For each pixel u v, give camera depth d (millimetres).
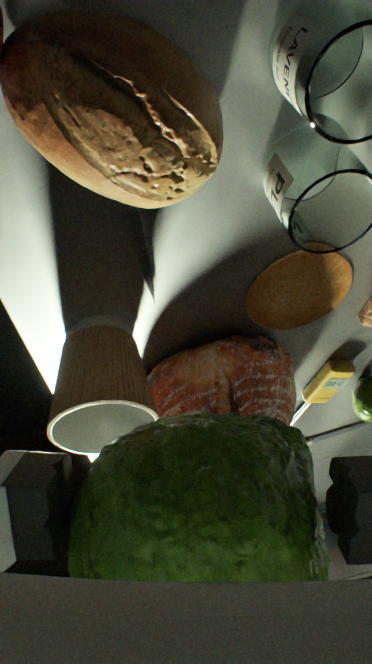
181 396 461
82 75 204
